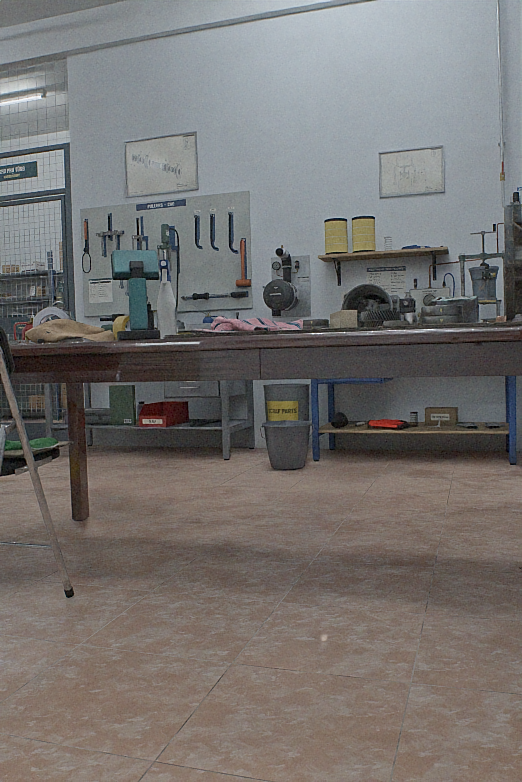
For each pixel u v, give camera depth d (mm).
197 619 1832
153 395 5402
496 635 1663
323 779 1117
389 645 1631
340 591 2016
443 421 4502
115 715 1341
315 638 1686
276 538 2620
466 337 1628
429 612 1829
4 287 8604
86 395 5502
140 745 1233
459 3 4545
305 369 1828
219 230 5135
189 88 5166
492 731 1240
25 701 1403
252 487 3638
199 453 4958
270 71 4968
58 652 1641
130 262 1977
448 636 1670
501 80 4450
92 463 4623
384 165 4758
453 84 4590
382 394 4858
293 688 1434
